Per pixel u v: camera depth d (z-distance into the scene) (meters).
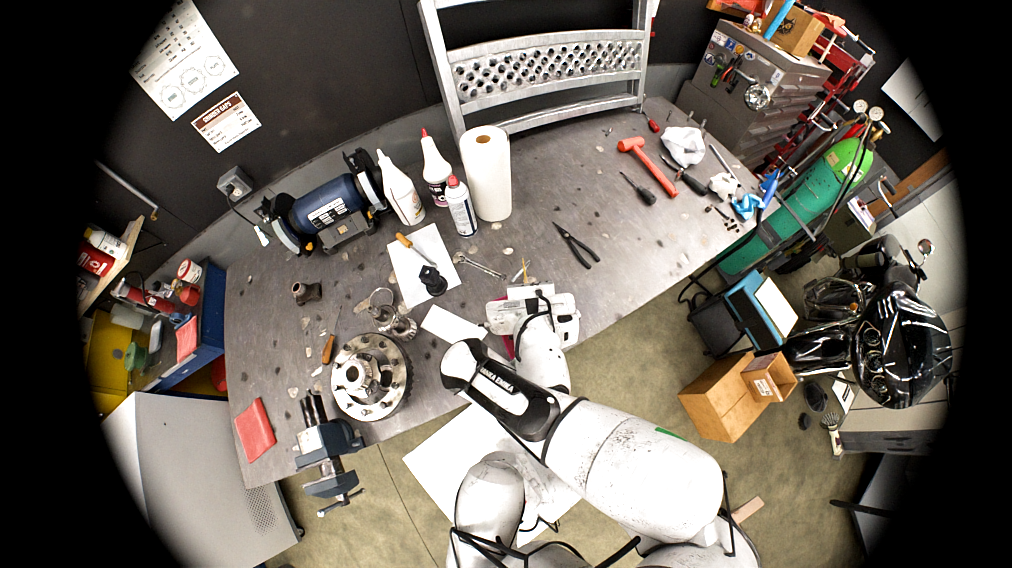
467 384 0.338
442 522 1.137
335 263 0.785
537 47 0.730
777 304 1.096
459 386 0.360
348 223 0.763
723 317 1.533
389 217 0.858
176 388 0.816
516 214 0.857
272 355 0.650
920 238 0.990
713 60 1.084
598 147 1.008
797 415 1.300
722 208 0.894
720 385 1.168
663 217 0.863
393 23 0.606
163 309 0.642
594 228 0.837
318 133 0.783
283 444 0.543
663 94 1.472
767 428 1.291
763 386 1.038
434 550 1.059
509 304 0.576
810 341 0.964
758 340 1.020
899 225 1.160
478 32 0.763
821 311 1.332
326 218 0.693
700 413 1.252
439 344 0.684
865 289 1.032
